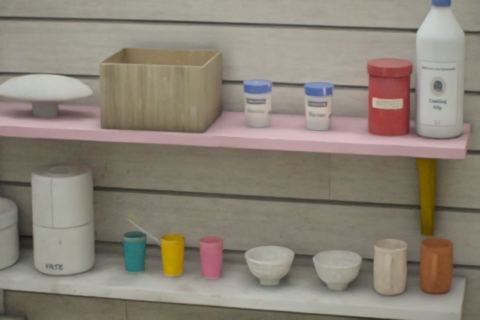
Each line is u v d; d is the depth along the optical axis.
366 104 3.374
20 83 3.389
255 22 3.394
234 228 3.508
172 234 3.446
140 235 3.463
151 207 3.546
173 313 3.589
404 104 3.201
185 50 3.415
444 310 3.190
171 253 3.399
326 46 3.368
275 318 3.531
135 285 3.362
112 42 3.483
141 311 3.607
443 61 3.136
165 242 3.396
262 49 3.404
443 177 3.368
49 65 3.531
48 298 3.658
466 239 3.385
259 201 3.480
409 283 3.362
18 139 3.589
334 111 3.395
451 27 3.140
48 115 3.414
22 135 3.324
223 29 3.415
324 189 3.438
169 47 3.454
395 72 3.171
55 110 3.414
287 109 3.419
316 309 3.249
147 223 3.557
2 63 3.558
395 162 3.386
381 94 3.190
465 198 3.366
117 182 3.553
